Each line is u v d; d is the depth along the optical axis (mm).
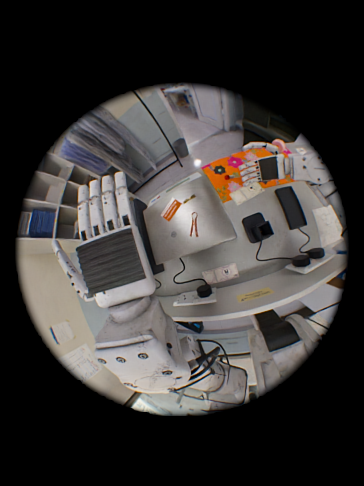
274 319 215
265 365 87
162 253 330
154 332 57
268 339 154
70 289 564
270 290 183
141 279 83
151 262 369
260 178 202
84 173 687
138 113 478
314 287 91
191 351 94
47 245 354
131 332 52
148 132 826
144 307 81
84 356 335
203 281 372
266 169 166
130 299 81
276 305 135
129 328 57
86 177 757
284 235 239
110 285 73
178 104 1037
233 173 302
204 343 980
